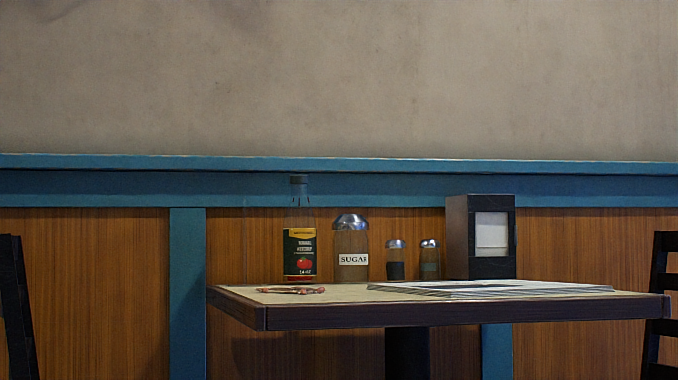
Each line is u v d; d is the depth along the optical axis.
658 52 2.125
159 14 1.858
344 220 1.781
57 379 1.765
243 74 1.892
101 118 1.820
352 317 1.246
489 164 1.968
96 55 1.824
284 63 1.914
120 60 1.835
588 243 2.046
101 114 1.821
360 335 1.912
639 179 2.075
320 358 1.889
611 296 1.342
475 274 1.797
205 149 1.866
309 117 1.921
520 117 2.035
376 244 1.930
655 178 2.084
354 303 1.249
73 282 1.781
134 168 1.792
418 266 1.949
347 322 1.244
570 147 2.060
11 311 1.230
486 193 1.985
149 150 1.839
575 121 2.066
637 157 2.099
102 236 1.799
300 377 1.877
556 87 2.059
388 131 1.960
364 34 1.959
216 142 1.872
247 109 1.891
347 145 1.937
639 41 2.115
